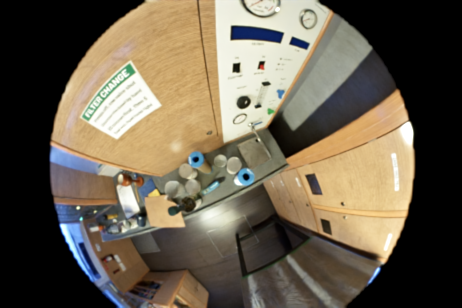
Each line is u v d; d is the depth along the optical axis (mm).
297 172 637
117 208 508
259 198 1479
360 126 146
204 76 180
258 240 1338
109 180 506
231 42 115
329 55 260
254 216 1421
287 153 1476
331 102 518
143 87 123
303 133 1011
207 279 1116
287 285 270
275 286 303
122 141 192
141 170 388
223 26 76
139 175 586
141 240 1190
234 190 599
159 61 97
